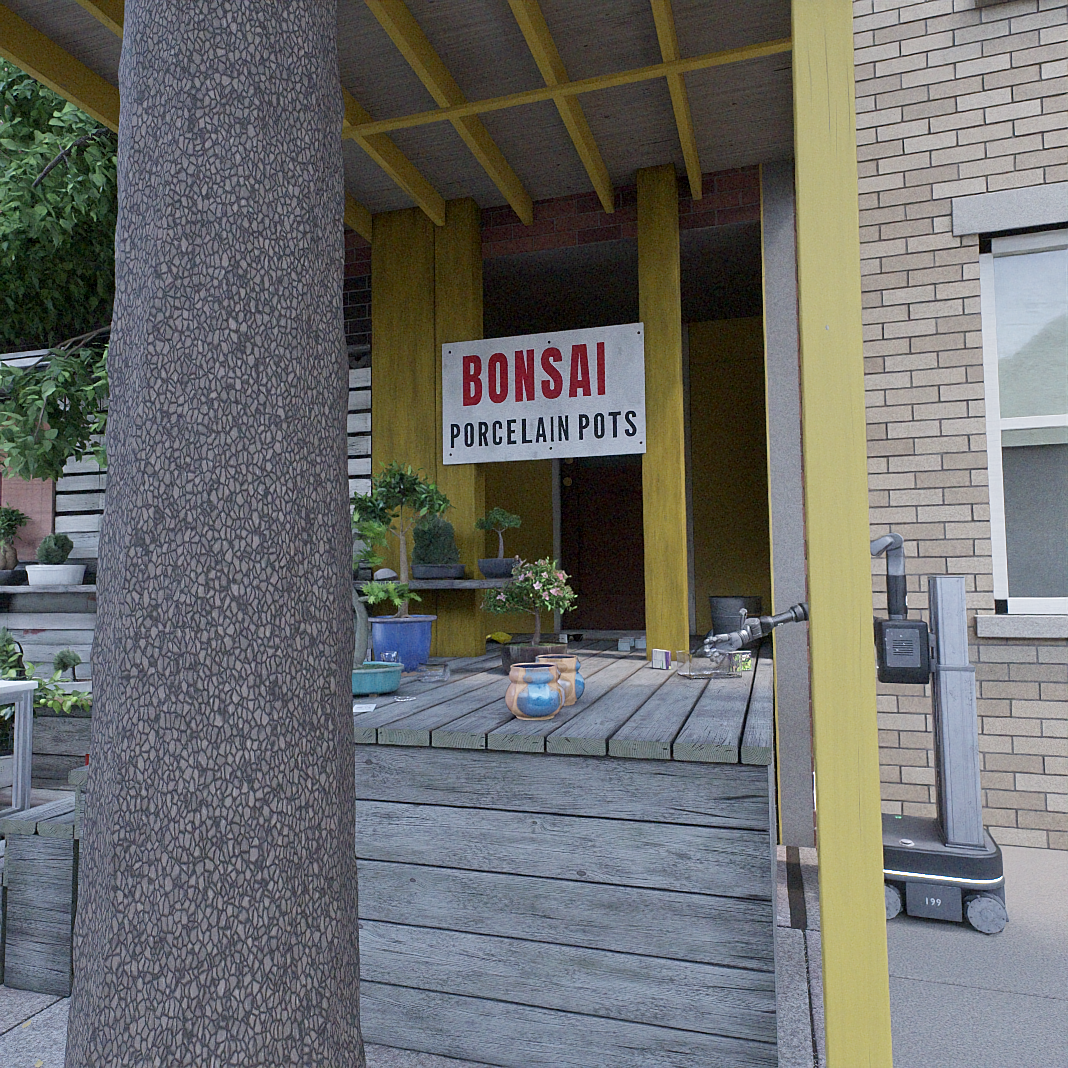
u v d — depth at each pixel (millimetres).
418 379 3747
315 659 975
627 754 1750
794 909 2659
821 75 1257
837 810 1195
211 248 959
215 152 978
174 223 957
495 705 2243
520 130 3164
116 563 943
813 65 1261
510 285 4168
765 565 4631
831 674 1207
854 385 1218
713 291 4301
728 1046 1677
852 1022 1175
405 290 3791
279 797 910
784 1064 1825
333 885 964
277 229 998
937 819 2767
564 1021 1782
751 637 3044
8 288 4057
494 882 1847
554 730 1895
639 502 4913
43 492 4360
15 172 3457
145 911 862
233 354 947
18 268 3920
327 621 995
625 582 4913
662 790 1745
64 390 3617
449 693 2485
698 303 4488
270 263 987
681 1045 1705
